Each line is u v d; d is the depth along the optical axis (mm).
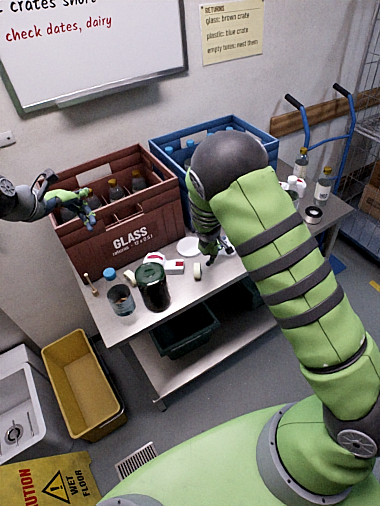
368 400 360
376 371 367
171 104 1189
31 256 1229
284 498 469
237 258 1097
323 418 427
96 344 1798
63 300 1475
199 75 1177
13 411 1492
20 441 1396
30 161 1008
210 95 1263
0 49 773
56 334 1585
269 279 373
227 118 1307
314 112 1664
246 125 1259
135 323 925
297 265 363
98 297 992
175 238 1147
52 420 1306
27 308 1372
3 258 1157
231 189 370
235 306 1720
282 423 505
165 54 1039
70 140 1048
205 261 1091
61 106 909
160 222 1055
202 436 556
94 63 929
